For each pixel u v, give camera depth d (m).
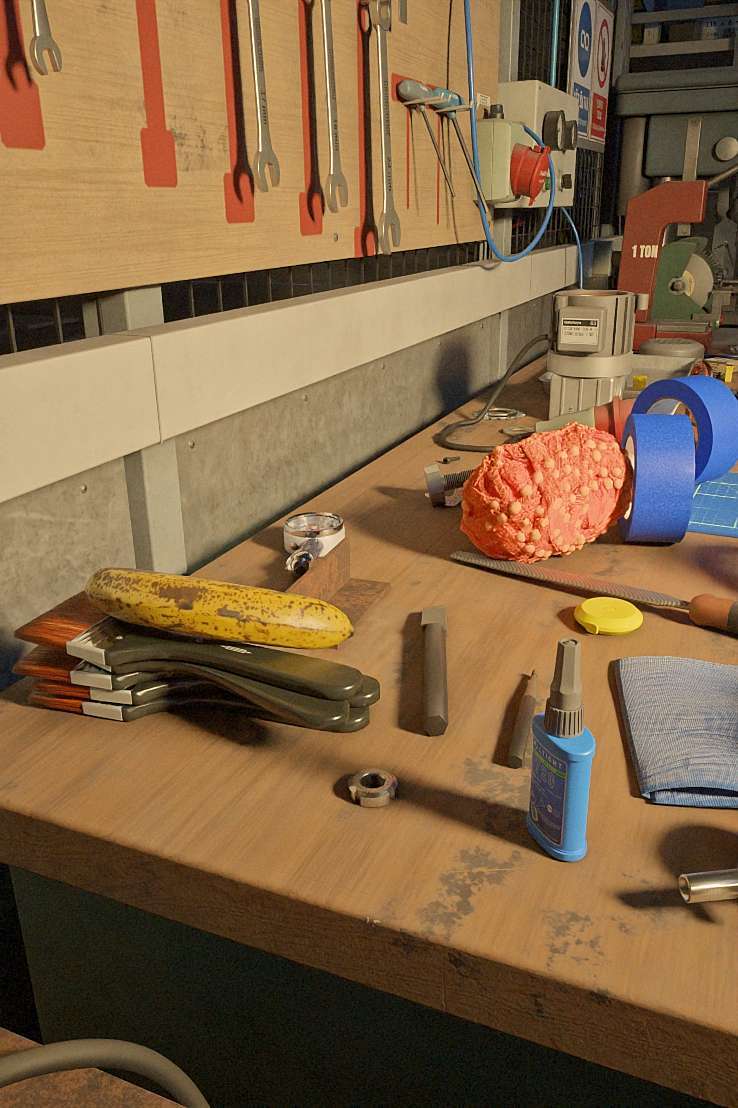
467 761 0.521
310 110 0.947
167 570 0.851
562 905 0.413
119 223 0.702
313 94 0.949
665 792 0.486
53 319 4.973
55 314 0.708
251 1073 0.547
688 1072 0.366
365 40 1.041
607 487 0.786
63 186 0.643
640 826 0.465
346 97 1.017
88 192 0.667
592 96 2.211
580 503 0.773
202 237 0.803
